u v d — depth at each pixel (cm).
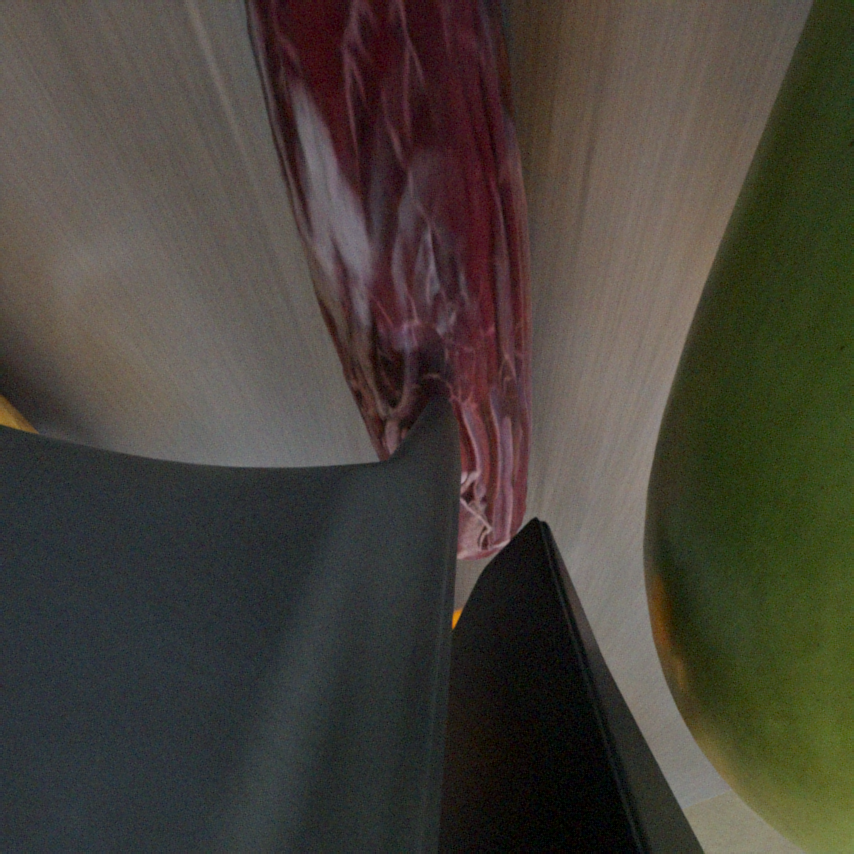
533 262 8.3
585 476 10.5
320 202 6.5
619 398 9.1
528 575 6.2
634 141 7.6
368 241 6.5
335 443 11.9
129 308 11.8
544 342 8.9
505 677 5.8
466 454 7.9
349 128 6.3
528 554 6.5
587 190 7.8
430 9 6.3
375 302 6.7
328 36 6.2
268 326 10.6
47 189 11.1
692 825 100.2
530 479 11.0
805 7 7.1
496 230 6.7
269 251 9.7
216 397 12.3
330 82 6.3
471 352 7.0
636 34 7.3
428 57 6.3
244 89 8.8
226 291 10.5
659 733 20.7
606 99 7.5
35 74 10.1
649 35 7.3
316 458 12.5
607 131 7.6
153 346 12.2
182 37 8.9
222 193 9.6
